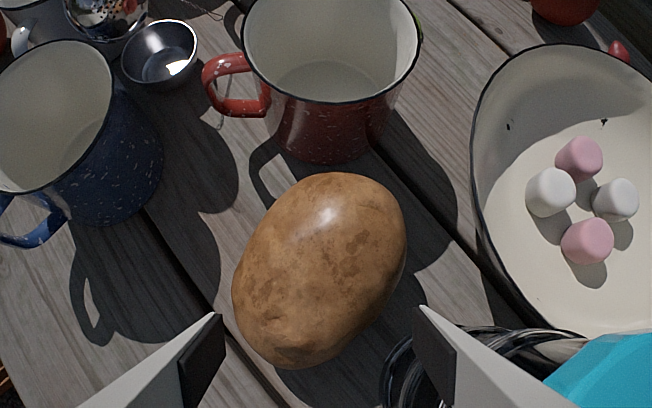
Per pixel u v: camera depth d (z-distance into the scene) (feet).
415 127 0.823
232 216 0.738
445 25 0.923
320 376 0.658
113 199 0.619
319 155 0.721
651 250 0.724
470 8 0.951
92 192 0.559
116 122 0.539
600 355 0.214
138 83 0.743
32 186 0.614
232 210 0.741
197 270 0.701
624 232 0.764
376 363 0.671
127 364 0.635
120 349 0.643
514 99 0.783
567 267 0.731
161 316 0.669
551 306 0.664
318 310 0.509
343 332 0.522
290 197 0.578
